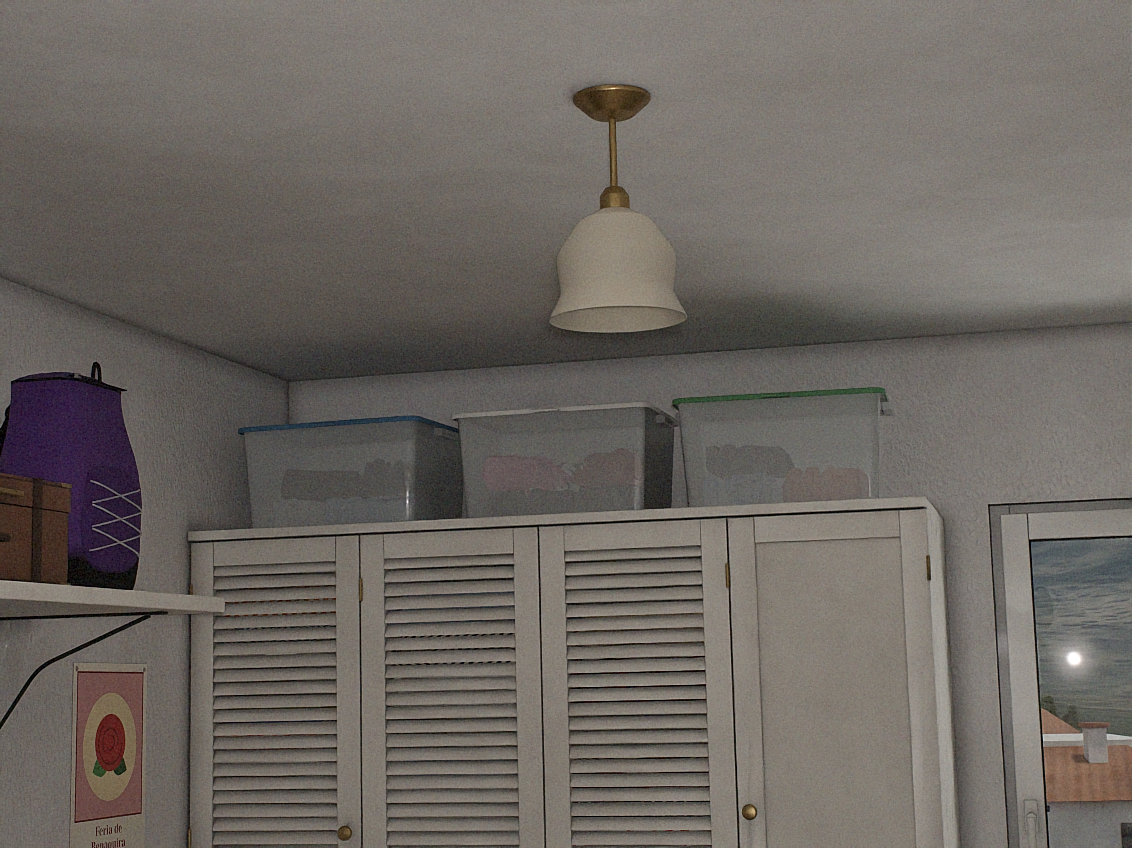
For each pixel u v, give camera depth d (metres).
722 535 3.814
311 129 2.578
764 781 3.732
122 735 3.791
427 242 3.259
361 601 4.004
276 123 2.547
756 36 2.246
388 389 4.650
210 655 4.082
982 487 4.232
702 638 3.799
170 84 2.372
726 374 4.425
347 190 2.902
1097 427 4.182
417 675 3.951
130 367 3.919
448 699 3.929
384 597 3.994
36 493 2.815
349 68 2.326
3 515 2.727
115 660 3.784
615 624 3.855
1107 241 3.382
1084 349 4.212
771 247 3.362
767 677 3.757
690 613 3.878
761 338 4.275
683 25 2.202
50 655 3.545
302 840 3.974
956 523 4.237
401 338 4.165
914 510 3.717
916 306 3.943
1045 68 2.395
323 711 4.006
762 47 2.286
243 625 4.072
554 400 4.530
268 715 4.034
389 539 4.006
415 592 3.977
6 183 2.816
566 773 3.836
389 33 2.204
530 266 3.468
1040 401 4.223
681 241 3.298
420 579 3.977
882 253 3.433
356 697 3.979
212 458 4.273
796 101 2.506
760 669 3.763
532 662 3.886
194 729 4.069
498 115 2.535
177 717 4.031
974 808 4.147
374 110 2.499
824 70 2.380
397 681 3.973
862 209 3.102
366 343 4.216
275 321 3.934
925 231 3.269
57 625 3.575
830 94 2.479
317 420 4.690
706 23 2.197
